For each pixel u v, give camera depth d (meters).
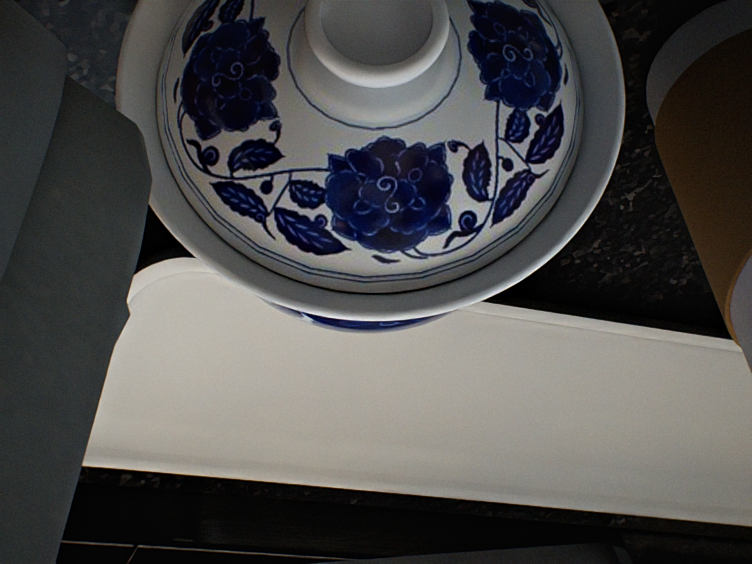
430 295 0.382
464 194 0.381
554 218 0.390
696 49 0.469
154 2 0.404
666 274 0.547
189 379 0.510
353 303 0.379
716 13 0.472
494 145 0.384
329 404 0.535
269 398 0.525
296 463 0.543
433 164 0.380
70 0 0.421
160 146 0.396
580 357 0.553
